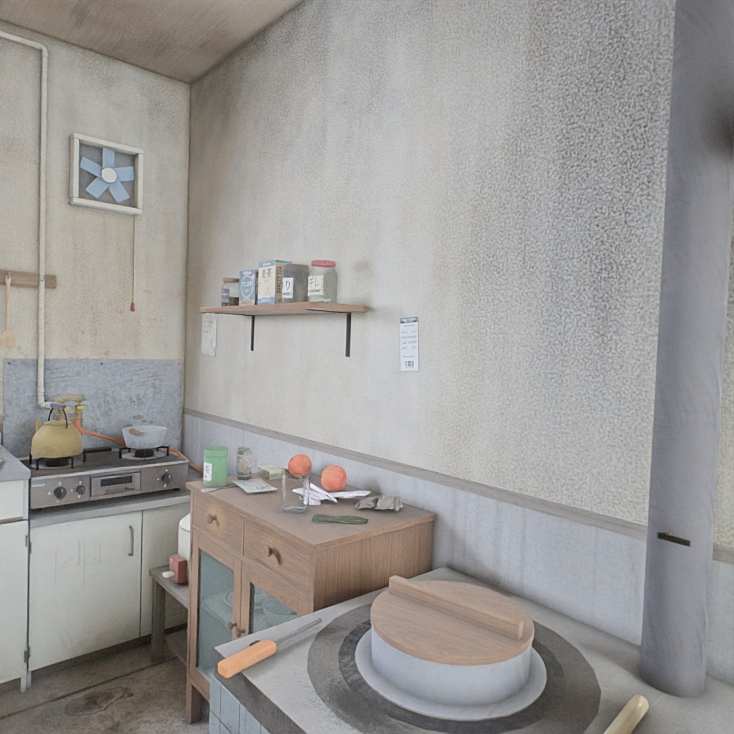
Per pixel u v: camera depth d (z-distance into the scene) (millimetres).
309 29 2106
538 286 1388
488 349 1500
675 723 955
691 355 1008
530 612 1340
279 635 1196
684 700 1019
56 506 2161
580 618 1306
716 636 1097
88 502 2226
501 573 1469
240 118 2493
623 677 1085
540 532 1384
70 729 1841
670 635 1032
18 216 2419
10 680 2028
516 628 1026
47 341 2516
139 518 2264
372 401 1843
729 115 990
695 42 999
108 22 2328
